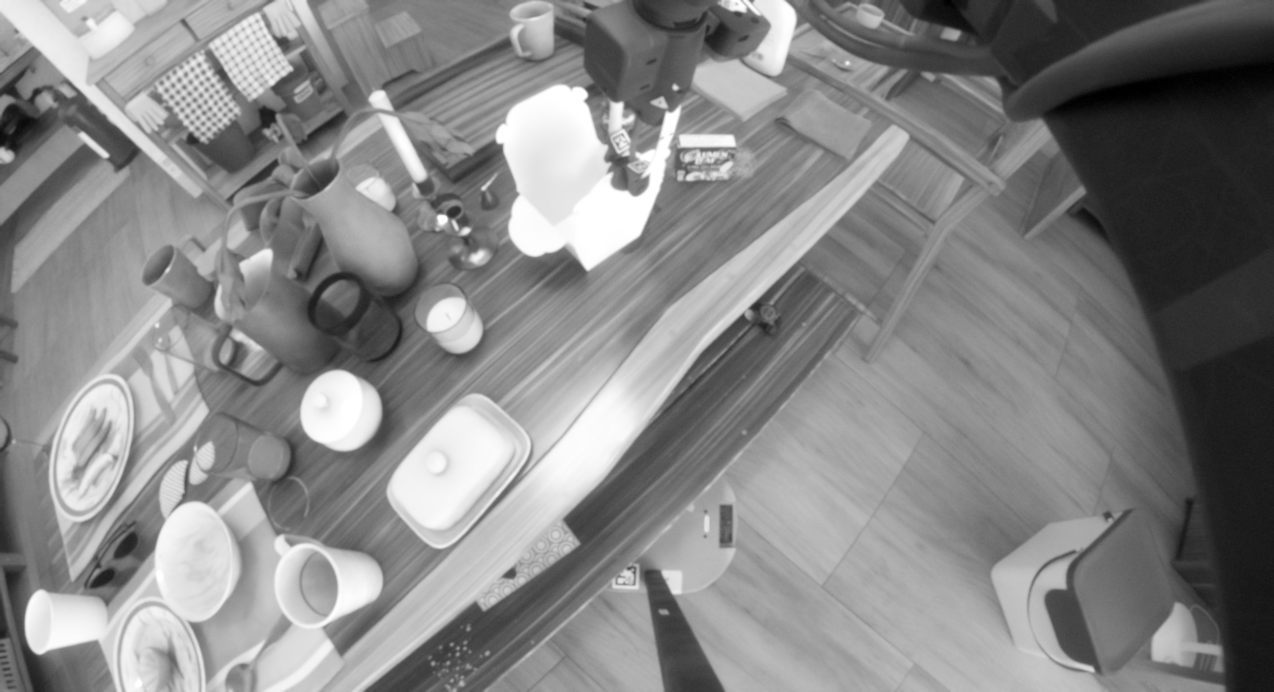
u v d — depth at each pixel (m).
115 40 0.893
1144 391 1.289
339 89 1.674
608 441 0.501
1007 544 1.092
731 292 0.579
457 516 0.442
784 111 0.719
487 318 0.562
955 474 1.190
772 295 0.921
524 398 0.520
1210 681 0.489
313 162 0.406
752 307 0.858
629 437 0.504
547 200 0.579
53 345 1.336
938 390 1.303
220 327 0.555
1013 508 1.137
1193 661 0.824
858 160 0.691
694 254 0.602
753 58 0.768
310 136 1.811
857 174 0.677
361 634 0.401
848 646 1.004
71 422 0.458
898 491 1.176
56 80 1.604
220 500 0.448
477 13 2.245
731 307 0.570
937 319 1.410
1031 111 0.052
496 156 0.682
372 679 0.387
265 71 1.305
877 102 0.766
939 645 0.985
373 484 0.473
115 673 0.316
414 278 0.580
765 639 1.022
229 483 0.458
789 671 0.983
